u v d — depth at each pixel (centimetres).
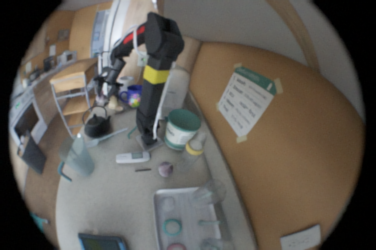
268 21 7.3
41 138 61.0
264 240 12.6
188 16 19.1
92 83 201.8
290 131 16.4
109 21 34.8
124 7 30.8
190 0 9.8
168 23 19.7
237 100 32.6
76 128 109.3
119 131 41.8
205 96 55.6
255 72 25.2
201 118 54.1
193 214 27.1
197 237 21.1
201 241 20.0
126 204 23.6
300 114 14.0
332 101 6.1
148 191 29.4
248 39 20.5
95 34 262.3
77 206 14.7
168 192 30.6
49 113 82.0
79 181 20.8
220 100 42.2
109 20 34.2
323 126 8.6
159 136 48.5
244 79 29.6
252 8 6.3
